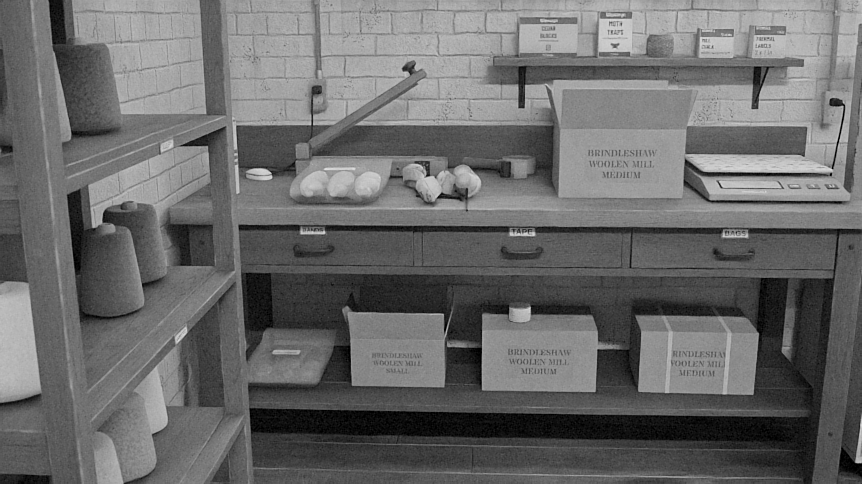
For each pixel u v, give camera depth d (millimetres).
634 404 2805
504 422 3247
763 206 2548
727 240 2561
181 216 2591
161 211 2618
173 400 2730
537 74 3143
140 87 2445
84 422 1236
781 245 2556
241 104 3228
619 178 2661
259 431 3187
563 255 2600
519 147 3185
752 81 3105
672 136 2623
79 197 1985
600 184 2669
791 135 3119
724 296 3293
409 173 2820
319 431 3186
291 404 2838
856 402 2725
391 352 2929
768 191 2595
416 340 2914
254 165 3256
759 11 3049
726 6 3051
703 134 3137
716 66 3101
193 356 2921
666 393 2885
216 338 2717
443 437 3134
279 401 2847
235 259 2001
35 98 1107
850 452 2763
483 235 2599
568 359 2878
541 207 2551
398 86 2967
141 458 1771
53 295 1168
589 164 2657
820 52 3068
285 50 3174
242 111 3234
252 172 3025
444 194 2746
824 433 2677
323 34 3153
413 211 2548
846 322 2592
